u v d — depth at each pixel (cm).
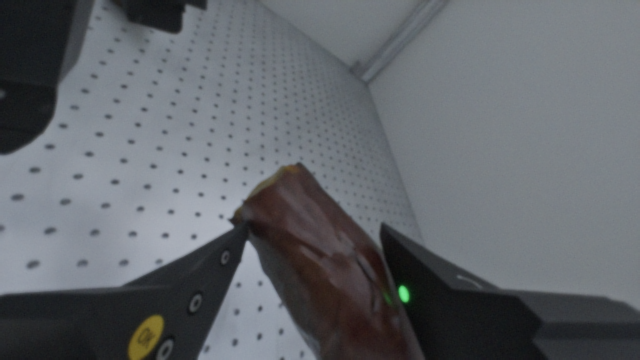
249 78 39.8
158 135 25.0
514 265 37.4
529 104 40.2
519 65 42.7
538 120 38.7
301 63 55.2
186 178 24.7
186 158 25.8
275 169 33.5
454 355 6.8
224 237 10.0
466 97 49.8
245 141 33.0
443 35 58.0
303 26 63.4
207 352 19.0
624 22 33.0
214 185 26.3
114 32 27.7
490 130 44.5
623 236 29.2
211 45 37.7
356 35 67.4
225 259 9.6
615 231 29.8
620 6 33.7
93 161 20.3
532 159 38.3
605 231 30.5
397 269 10.2
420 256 8.7
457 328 6.7
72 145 19.9
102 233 18.4
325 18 62.2
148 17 13.3
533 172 37.9
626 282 28.4
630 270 28.3
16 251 15.3
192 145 27.0
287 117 41.3
